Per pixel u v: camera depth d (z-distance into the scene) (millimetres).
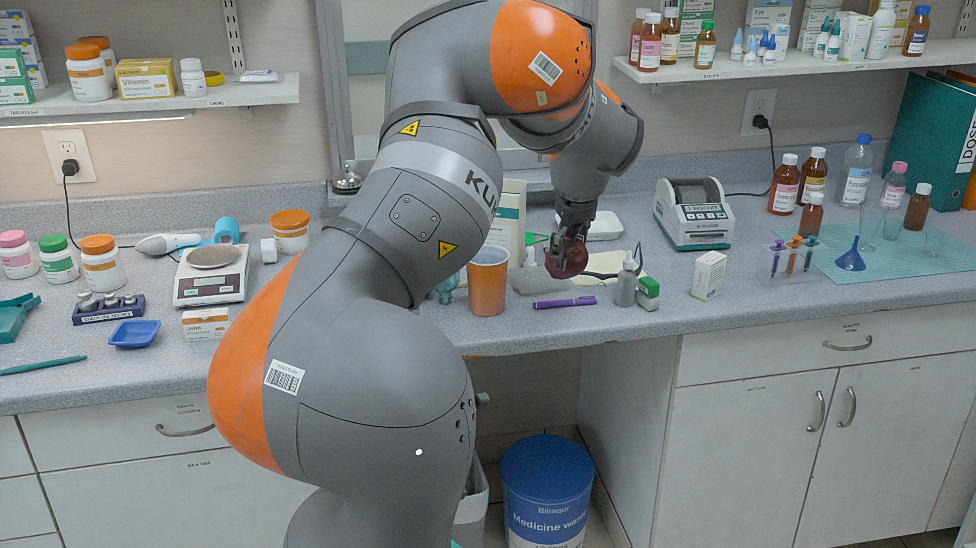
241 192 1859
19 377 1365
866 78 2086
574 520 2032
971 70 2141
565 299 1574
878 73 2086
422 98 796
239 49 1714
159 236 1746
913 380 1791
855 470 1901
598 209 1998
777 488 1875
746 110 2052
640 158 2043
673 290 1634
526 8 818
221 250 1673
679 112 2020
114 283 1622
